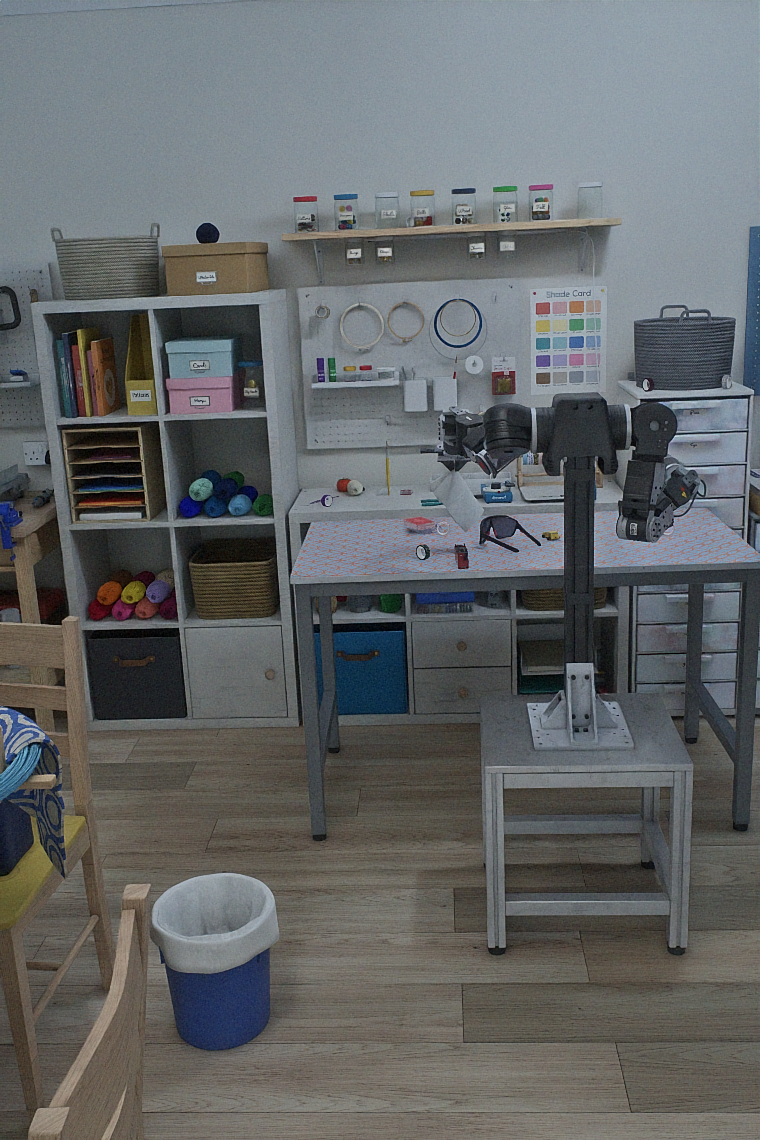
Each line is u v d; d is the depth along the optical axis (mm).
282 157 3704
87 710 3841
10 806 2104
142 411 3597
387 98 3638
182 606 3735
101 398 3588
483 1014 2331
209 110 3676
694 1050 2199
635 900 2469
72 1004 2423
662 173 3657
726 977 2413
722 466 3495
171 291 3471
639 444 2337
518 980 2434
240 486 3792
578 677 2502
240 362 3565
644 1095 2088
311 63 3621
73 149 3731
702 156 3636
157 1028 2334
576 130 3635
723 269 3729
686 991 2373
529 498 3579
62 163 3745
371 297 3788
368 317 3806
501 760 2424
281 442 3598
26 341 3889
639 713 2635
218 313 3854
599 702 2527
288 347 3830
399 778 3404
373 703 3788
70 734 2290
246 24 3599
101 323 3884
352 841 3048
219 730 3817
